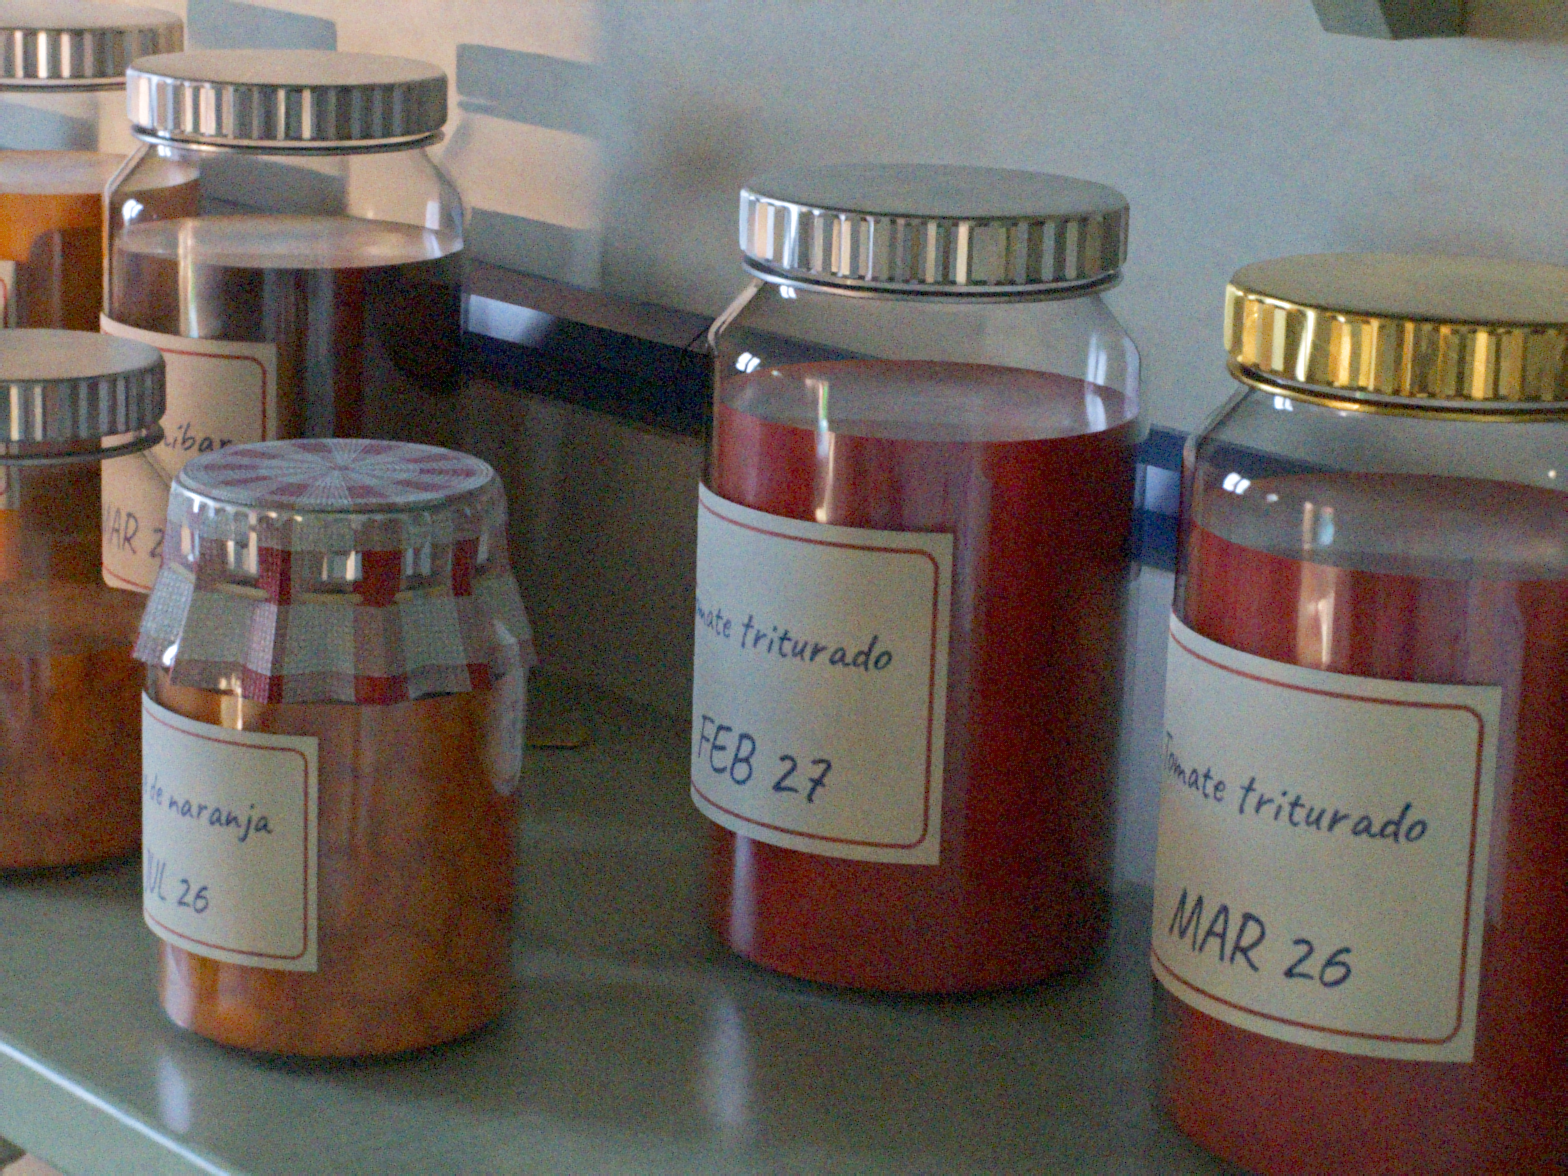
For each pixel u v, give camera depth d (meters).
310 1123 0.746
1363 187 0.837
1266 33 0.852
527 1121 0.751
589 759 0.990
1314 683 0.695
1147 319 0.891
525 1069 0.777
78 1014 0.799
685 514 1.019
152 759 0.774
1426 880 0.696
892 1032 0.805
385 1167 0.726
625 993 0.822
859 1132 0.751
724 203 1.002
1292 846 0.704
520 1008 0.811
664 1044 0.794
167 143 0.976
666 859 0.912
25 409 0.857
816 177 0.832
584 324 1.031
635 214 1.031
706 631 0.828
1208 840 0.719
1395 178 0.830
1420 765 0.692
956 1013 0.817
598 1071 0.778
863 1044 0.797
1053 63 0.904
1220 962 0.720
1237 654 0.706
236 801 0.758
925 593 0.793
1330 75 0.840
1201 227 0.875
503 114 1.070
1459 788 0.692
